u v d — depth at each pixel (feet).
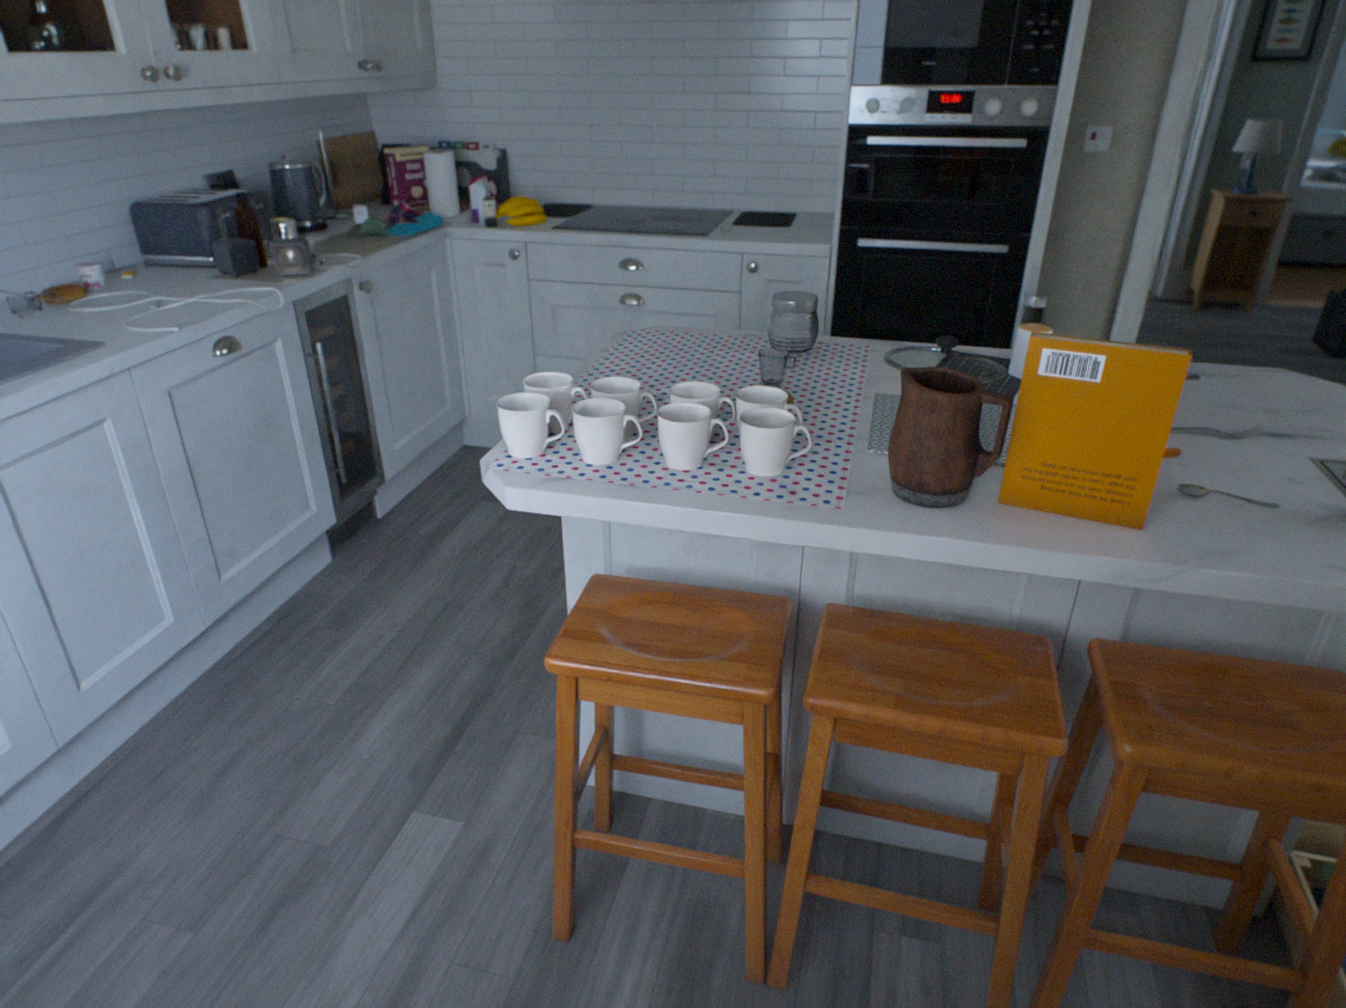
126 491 6.611
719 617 4.910
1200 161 17.806
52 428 5.936
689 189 11.797
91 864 5.990
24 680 5.946
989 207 9.096
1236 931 5.270
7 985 5.220
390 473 10.159
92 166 8.300
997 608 5.126
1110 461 3.907
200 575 7.420
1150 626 4.936
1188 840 5.509
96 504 6.376
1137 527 3.975
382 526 10.186
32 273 7.843
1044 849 5.319
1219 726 4.116
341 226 10.717
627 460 4.653
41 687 6.077
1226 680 4.411
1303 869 5.456
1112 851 4.250
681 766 5.820
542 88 11.696
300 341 8.337
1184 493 4.270
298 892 5.787
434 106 12.170
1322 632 4.690
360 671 7.828
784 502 4.226
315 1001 5.126
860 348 6.349
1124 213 10.651
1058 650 5.115
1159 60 9.890
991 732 4.057
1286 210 17.808
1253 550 3.813
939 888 5.798
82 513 6.271
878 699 4.245
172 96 7.763
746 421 4.523
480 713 7.331
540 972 5.282
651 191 11.936
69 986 5.213
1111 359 3.732
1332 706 4.191
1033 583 4.967
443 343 11.028
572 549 5.673
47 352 6.247
